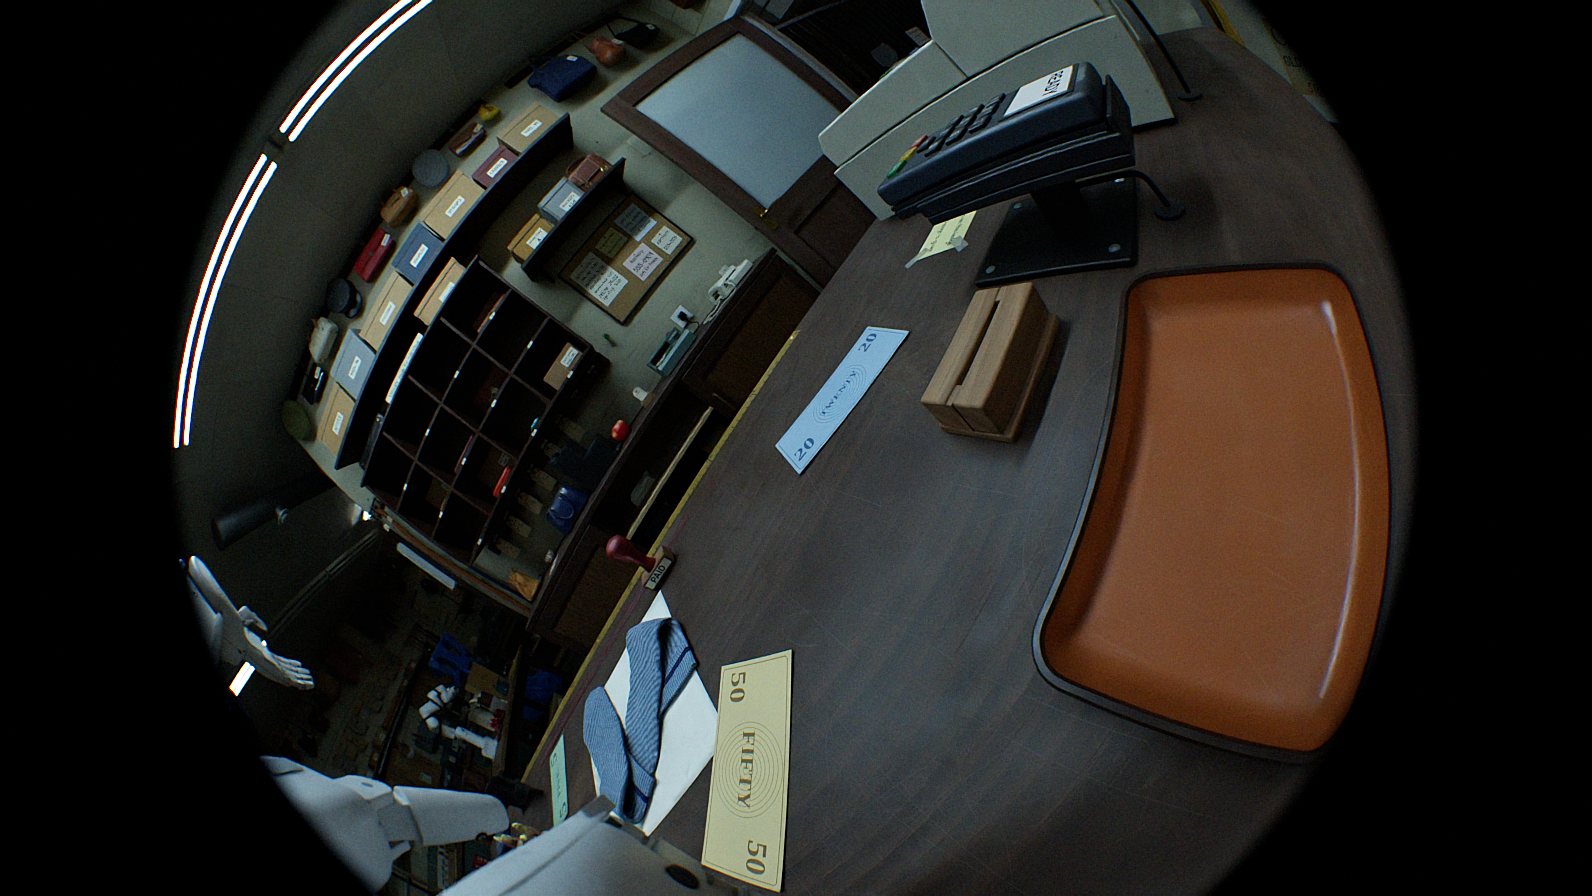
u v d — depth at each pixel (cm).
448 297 110.7
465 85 91.6
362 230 93.0
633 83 128.6
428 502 133.2
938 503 18.0
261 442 57.7
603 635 42.6
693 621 28.6
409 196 98.3
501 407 140.3
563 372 142.2
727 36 135.3
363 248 96.0
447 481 121.0
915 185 21.6
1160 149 14.4
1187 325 10.4
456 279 114.8
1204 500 7.6
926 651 13.7
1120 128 9.5
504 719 150.0
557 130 122.6
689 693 23.0
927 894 5.8
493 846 29.5
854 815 10.3
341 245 82.0
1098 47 12.4
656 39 145.9
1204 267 8.7
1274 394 6.0
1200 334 9.7
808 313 51.6
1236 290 7.7
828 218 183.5
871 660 15.3
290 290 56.1
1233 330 8.2
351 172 60.4
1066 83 10.6
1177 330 10.8
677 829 14.7
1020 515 14.1
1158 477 9.5
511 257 141.8
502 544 150.3
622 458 142.3
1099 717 7.1
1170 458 9.4
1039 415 15.9
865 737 12.8
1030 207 23.8
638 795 18.1
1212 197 10.1
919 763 10.4
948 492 17.9
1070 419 14.3
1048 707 8.6
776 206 171.4
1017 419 16.1
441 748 180.1
